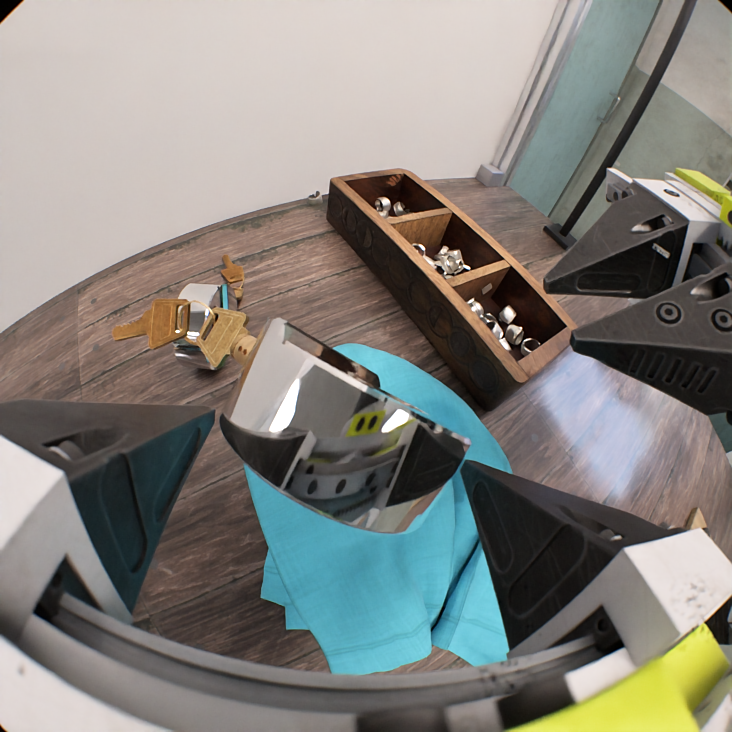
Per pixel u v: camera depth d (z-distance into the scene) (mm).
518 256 443
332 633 179
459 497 231
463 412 243
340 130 351
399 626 167
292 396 68
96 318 274
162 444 54
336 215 375
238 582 193
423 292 301
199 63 184
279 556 199
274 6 162
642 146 751
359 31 227
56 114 126
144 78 163
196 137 257
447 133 437
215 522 212
